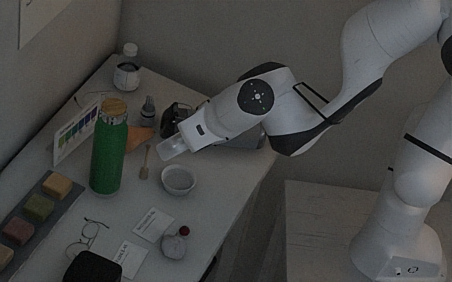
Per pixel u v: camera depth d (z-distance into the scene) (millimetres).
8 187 2197
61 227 2143
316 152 2530
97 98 2286
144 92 2492
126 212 2205
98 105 2311
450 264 2208
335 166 2530
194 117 1875
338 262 2156
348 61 1749
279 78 1839
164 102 2479
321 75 2371
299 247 2167
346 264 2156
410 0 1673
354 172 2514
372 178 2499
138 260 2114
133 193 2248
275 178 2653
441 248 2225
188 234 2191
